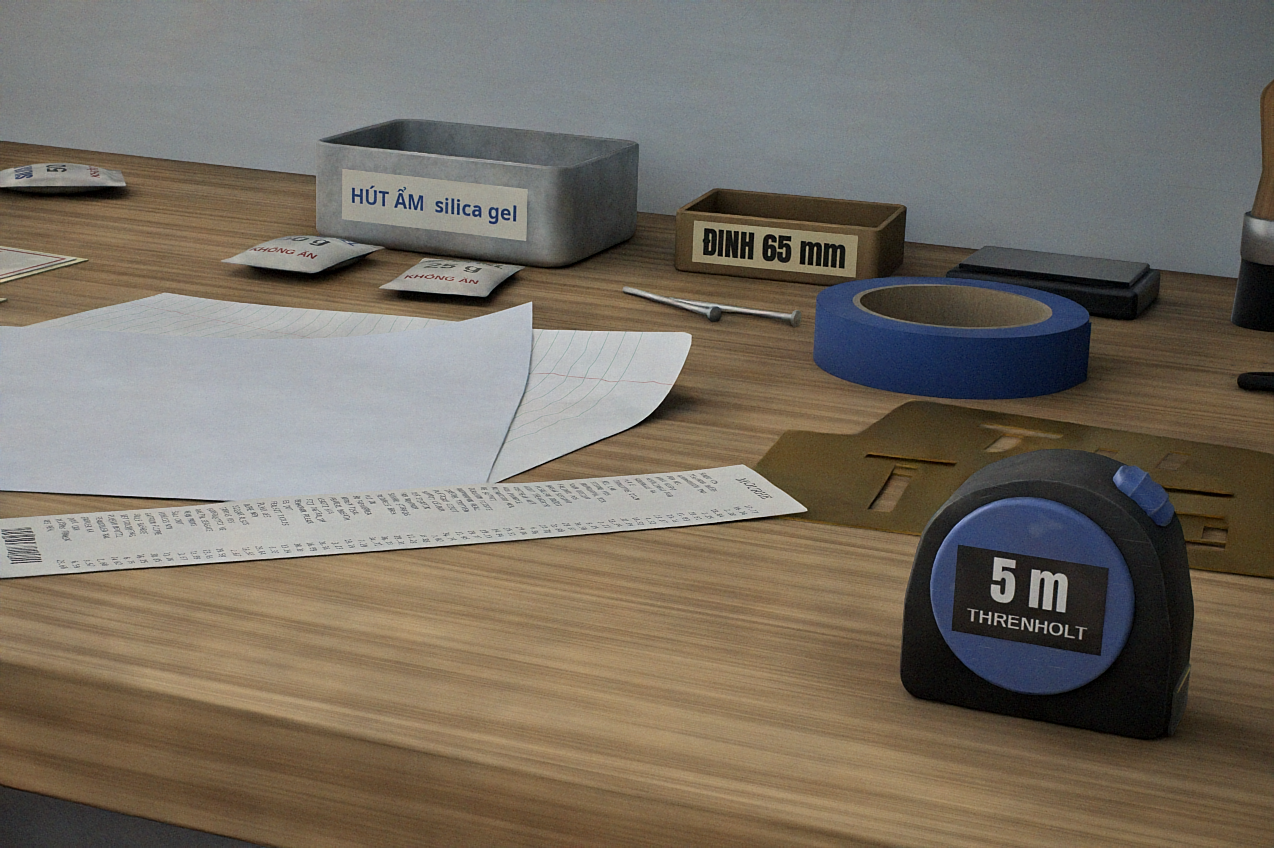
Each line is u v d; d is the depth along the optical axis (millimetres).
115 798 644
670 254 1197
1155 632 610
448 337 976
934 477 834
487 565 733
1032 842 558
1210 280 1183
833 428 897
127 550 733
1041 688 622
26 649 653
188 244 1178
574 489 810
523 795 594
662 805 579
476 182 1152
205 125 1401
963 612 625
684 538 765
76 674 641
